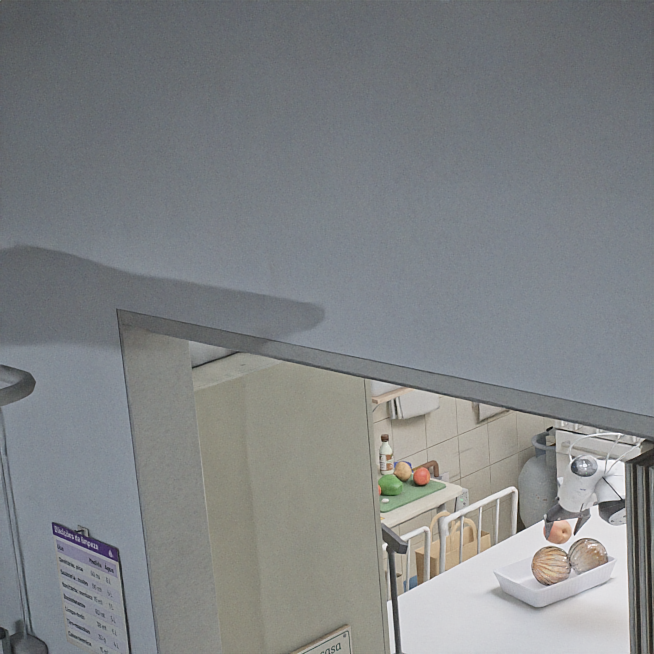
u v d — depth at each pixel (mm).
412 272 1592
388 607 4019
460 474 6077
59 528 2320
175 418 2149
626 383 1407
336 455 2502
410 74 1526
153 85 1868
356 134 1608
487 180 1480
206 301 1890
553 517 3881
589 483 3707
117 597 2230
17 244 2222
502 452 6262
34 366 2271
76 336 2155
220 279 1857
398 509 4840
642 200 1343
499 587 4089
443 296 1565
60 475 2289
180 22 1796
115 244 2020
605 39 1333
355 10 1564
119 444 2135
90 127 1999
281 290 1769
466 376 1567
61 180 2086
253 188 1764
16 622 2528
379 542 2612
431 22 1487
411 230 1578
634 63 1315
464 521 4677
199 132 1819
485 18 1433
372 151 1595
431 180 1538
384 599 2641
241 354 2455
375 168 1598
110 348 2092
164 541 2164
